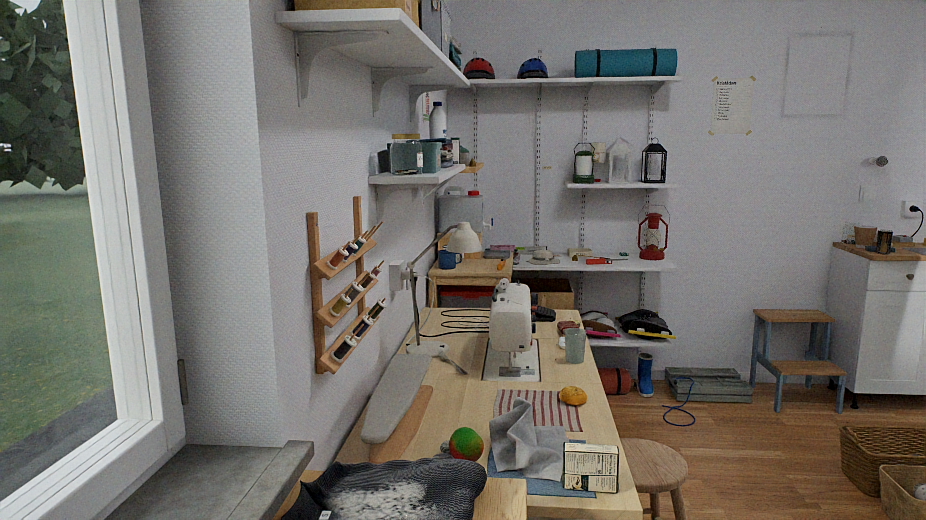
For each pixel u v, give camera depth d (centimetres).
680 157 344.3
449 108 350.2
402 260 205.0
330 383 138.6
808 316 336.3
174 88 99.3
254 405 109.4
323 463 134.1
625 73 313.5
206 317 106.8
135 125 92.7
